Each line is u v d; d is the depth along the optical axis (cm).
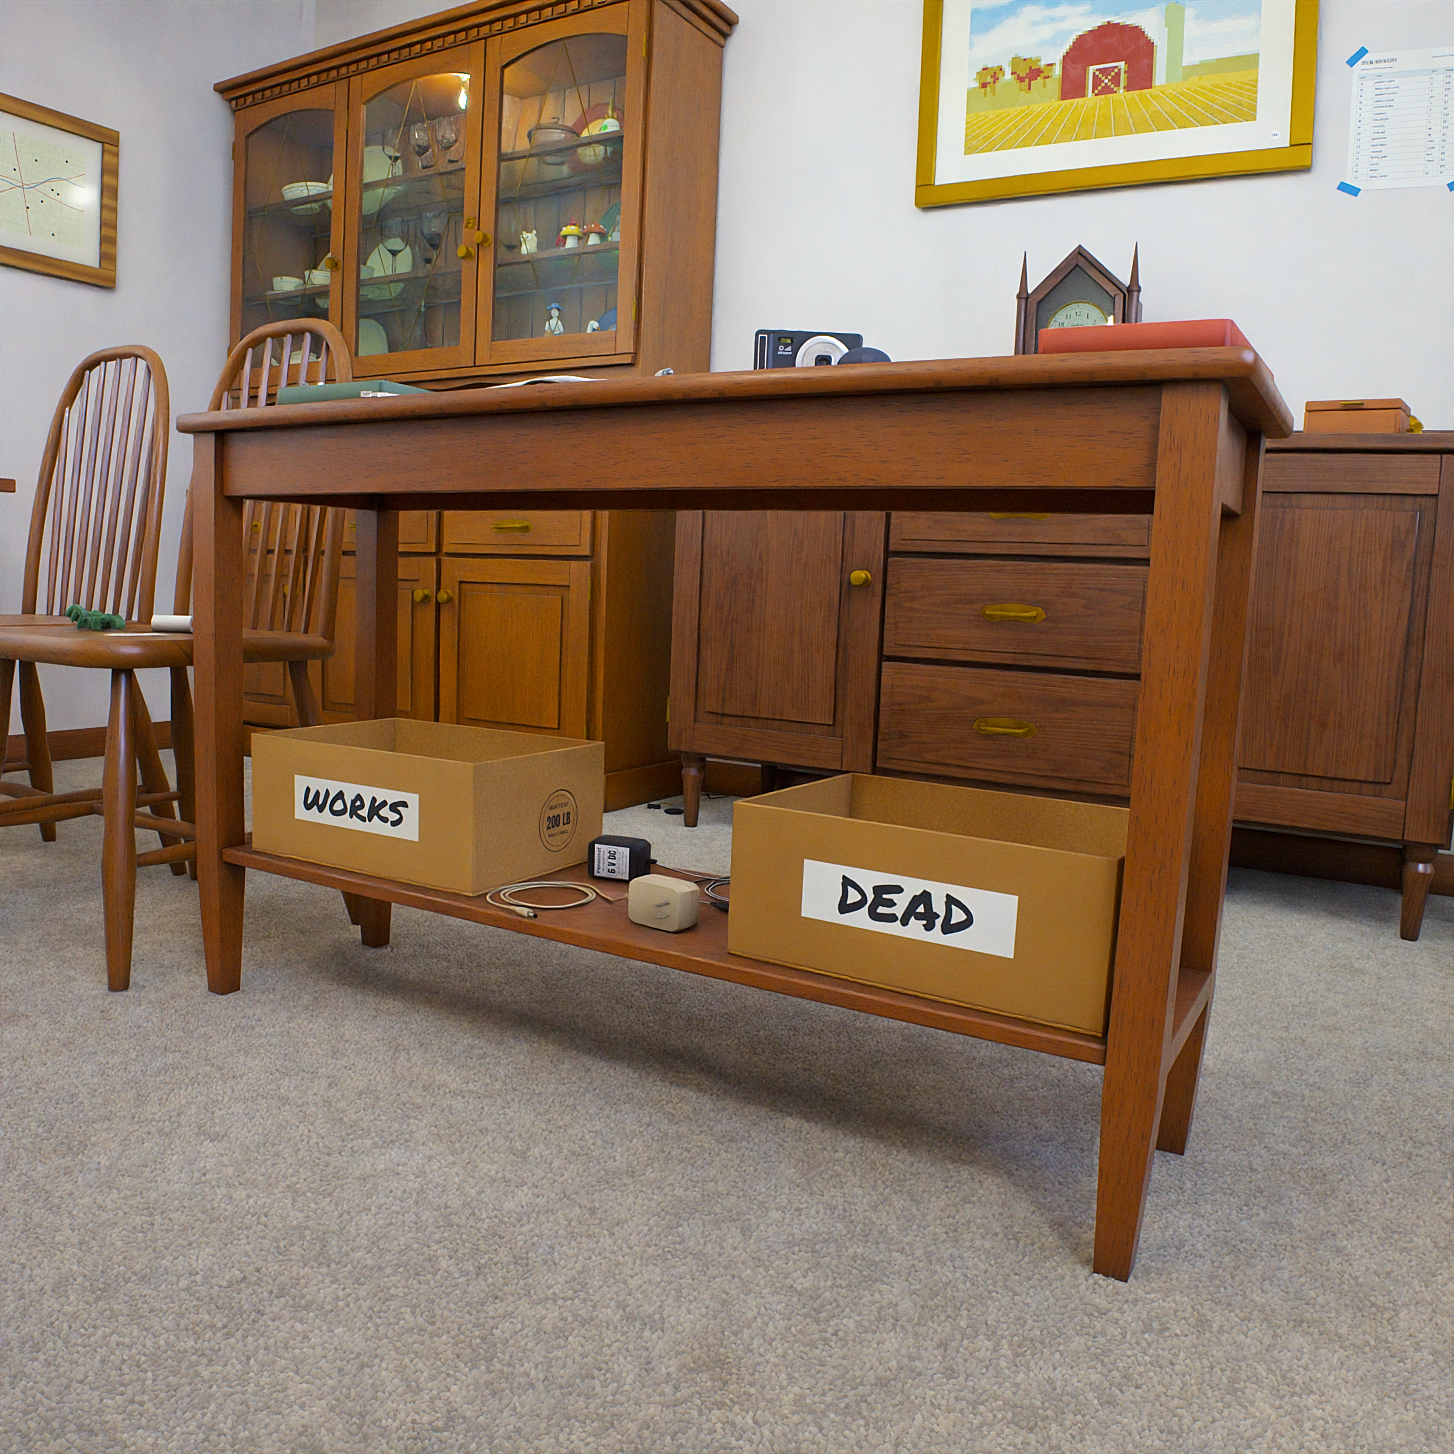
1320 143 229.9
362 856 137.2
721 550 254.1
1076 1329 87.7
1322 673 197.3
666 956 113.8
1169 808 88.5
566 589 279.0
